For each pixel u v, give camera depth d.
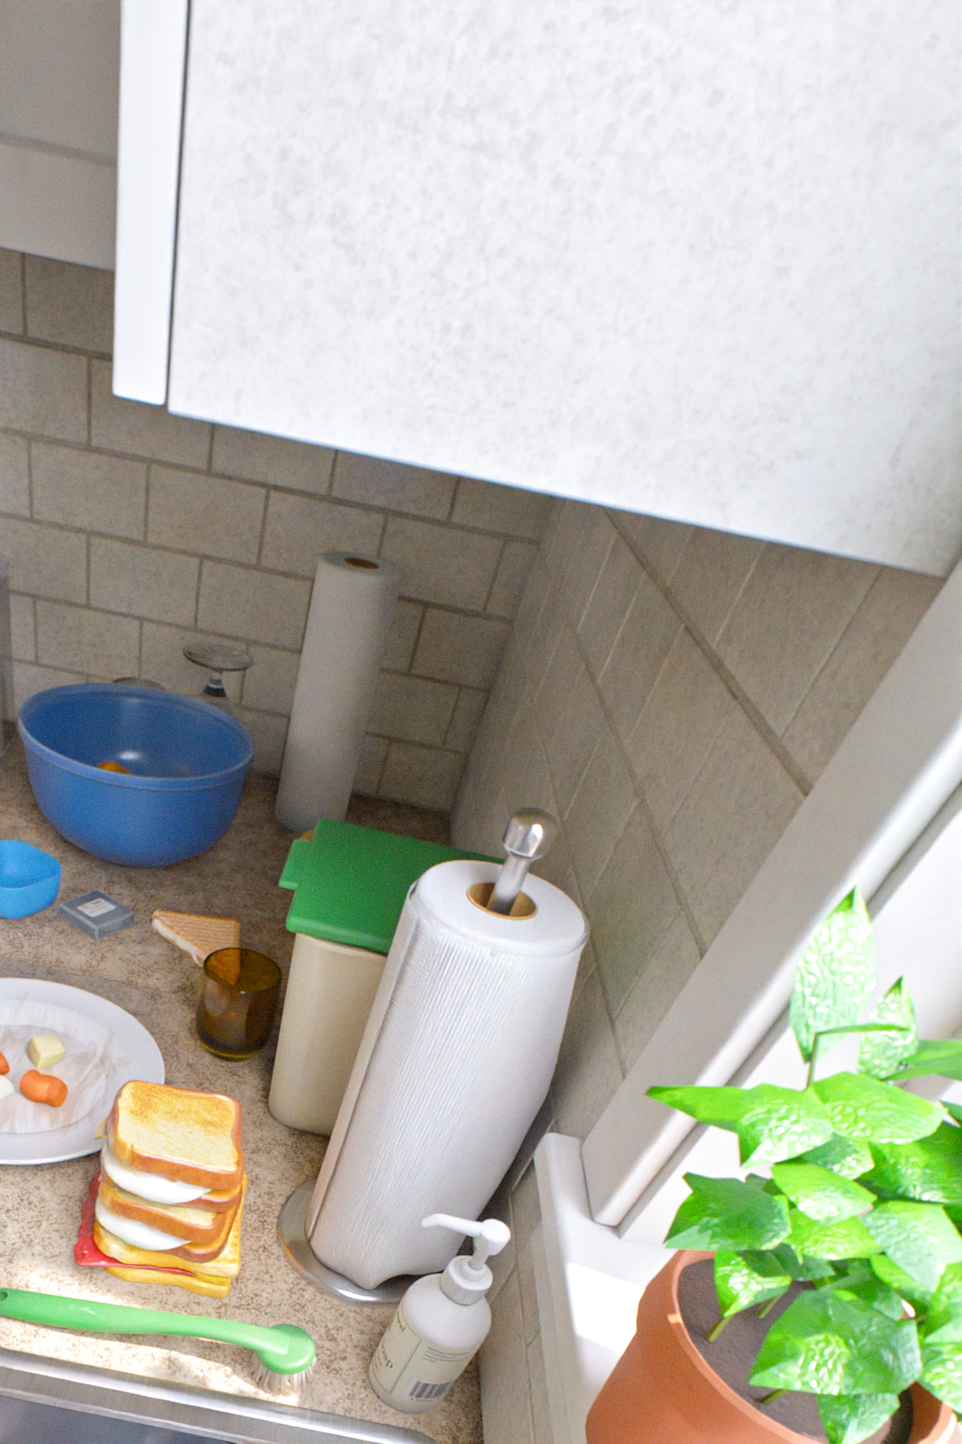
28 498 1.054
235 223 0.262
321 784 1.101
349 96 0.241
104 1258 0.629
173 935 0.933
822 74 0.227
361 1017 0.666
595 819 0.623
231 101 0.245
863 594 0.354
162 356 0.287
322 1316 0.650
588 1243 0.465
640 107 0.236
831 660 0.367
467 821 1.107
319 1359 0.625
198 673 1.173
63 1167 0.710
